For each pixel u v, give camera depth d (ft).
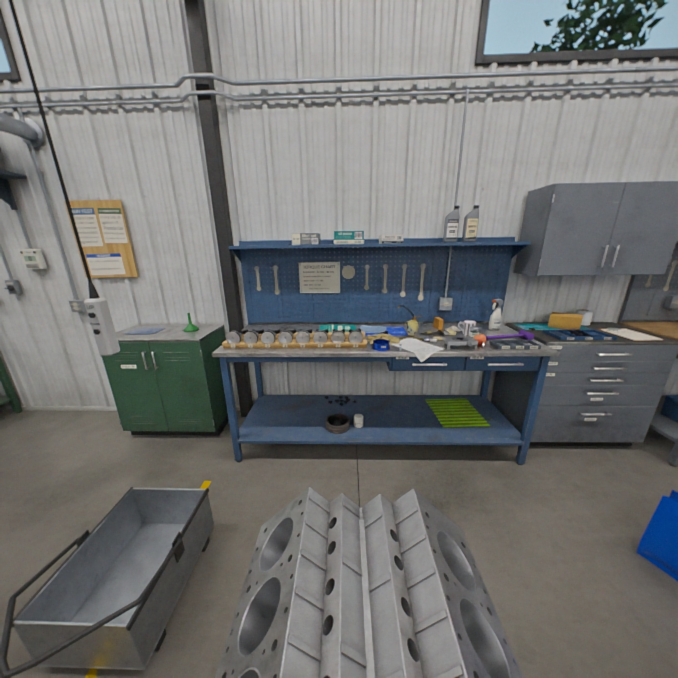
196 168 7.228
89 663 3.511
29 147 7.155
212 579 4.605
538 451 7.362
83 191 7.454
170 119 6.892
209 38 6.382
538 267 6.746
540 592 4.369
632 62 6.314
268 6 6.187
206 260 7.930
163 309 8.356
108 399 9.459
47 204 7.473
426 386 8.892
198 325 8.326
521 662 3.638
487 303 7.917
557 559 4.824
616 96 6.500
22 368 9.187
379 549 1.661
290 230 7.628
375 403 8.472
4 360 9.090
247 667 1.263
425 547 1.594
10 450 7.686
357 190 7.278
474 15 6.128
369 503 1.997
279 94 6.687
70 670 3.625
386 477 6.599
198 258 7.930
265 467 6.955
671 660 3.636
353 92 6.629
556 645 3.788
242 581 4.571
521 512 5.684
